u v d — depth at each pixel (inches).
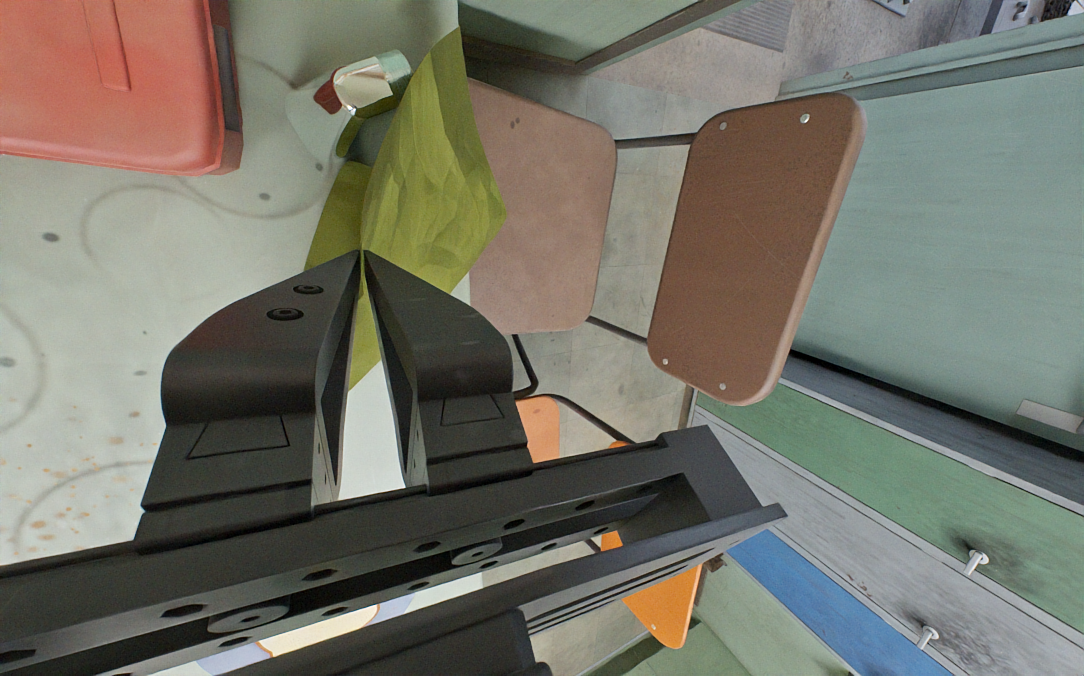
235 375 2.29
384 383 13.47
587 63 37.28
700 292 21.90
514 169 24.28
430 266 10.43
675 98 48.20
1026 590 35.71
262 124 9.65
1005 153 37.40
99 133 6.31
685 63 47.19
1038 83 34.92
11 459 9.58
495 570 62.85
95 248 9.01
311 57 9.65
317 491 2.49
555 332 51.92
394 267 4.44
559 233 27.37
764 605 82.33
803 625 56.08
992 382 41.24
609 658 92.53
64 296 9.04
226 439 2.26
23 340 8.97
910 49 67.49
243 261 10.41
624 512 3.84
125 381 10.11
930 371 45.62
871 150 46.45
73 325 9.28
